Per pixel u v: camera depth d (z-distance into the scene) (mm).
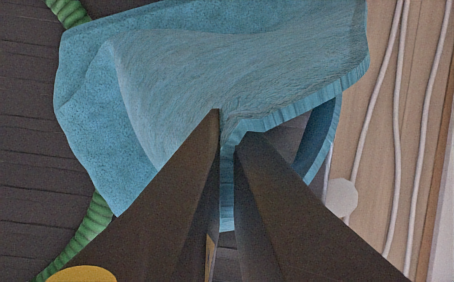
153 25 314
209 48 207
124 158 320
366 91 815
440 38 803
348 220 830
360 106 817
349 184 371
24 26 332
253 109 112
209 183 103
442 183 824
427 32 807
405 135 824
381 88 815
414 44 809
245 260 109
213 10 310
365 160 827
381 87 815
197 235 95
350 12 216
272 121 109
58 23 332
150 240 85
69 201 343
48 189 343
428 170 831
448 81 812
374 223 838
